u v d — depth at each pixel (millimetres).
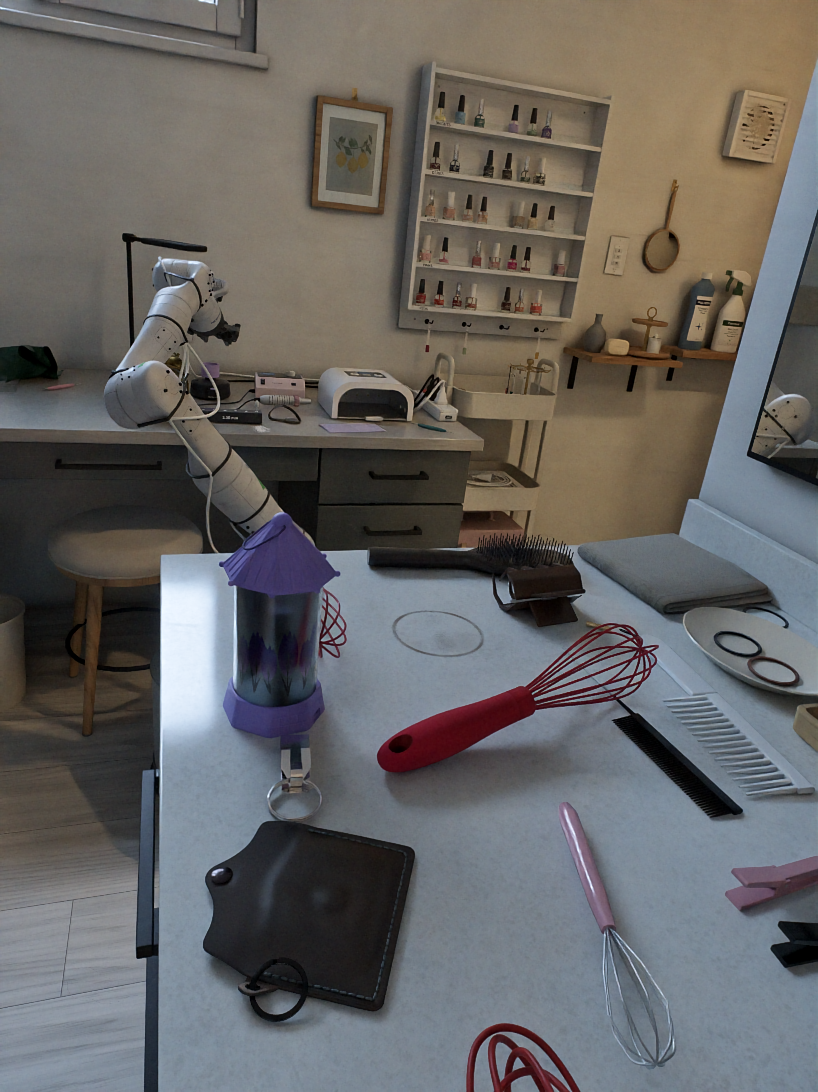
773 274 817
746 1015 356
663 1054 314
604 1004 354
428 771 496
